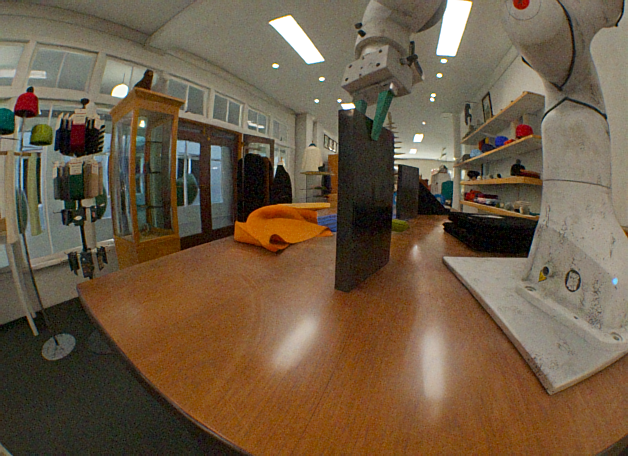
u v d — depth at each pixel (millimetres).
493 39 1562
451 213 574
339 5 1660
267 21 1925
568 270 129
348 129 229
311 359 146
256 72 3266
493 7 1060
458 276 276
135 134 1237
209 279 278
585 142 108
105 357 847
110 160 1431
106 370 755
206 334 164
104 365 783
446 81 3066
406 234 580
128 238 1588
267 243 404
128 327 147
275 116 4877
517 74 1711
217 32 1988
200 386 108
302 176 6053
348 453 71
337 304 230
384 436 79
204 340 156
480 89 2965
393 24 238
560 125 136
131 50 1548
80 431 300
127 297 196
